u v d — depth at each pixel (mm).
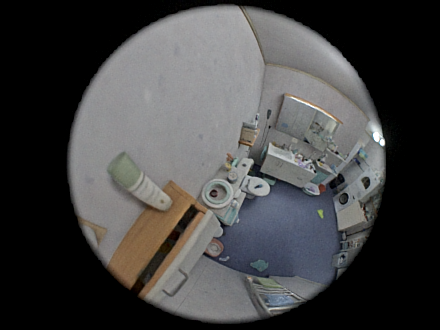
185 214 320
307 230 1020
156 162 187
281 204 1567
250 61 370
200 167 410
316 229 957
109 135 58
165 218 159
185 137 257
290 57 349
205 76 195
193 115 246
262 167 1740
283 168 1477
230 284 330
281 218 1343
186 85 164
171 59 80
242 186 1485
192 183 389
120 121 70
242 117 716
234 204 730
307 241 844
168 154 219
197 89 203
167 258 102
